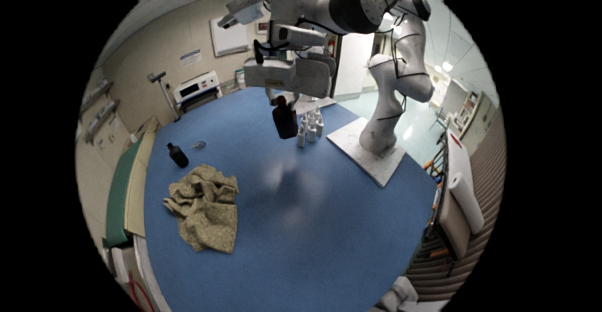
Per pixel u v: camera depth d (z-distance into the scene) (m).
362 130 0.585
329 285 0.219
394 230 0.297
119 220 0.197
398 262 0.219
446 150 0.788
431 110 3.365
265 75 0.188
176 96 0.808
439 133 2.218
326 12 0.128
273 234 0.326
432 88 0.198
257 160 0.500
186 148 0.552
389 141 0.443
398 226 0.303
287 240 0.315
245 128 0.634
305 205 0.384
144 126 0.844
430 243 0.620
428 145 1.846
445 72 1.739
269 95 0.285
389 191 0.395
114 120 0.441
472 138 0.763
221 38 0.885
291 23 0.146
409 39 0.177
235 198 0.396
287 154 0.519
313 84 0.227
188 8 0.404
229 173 0.460
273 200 0.396
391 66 0.266
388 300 0.247
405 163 0.476
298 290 0.215
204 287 0.185
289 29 0.128
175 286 0.146
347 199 0.390
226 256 0.270
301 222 0.349
